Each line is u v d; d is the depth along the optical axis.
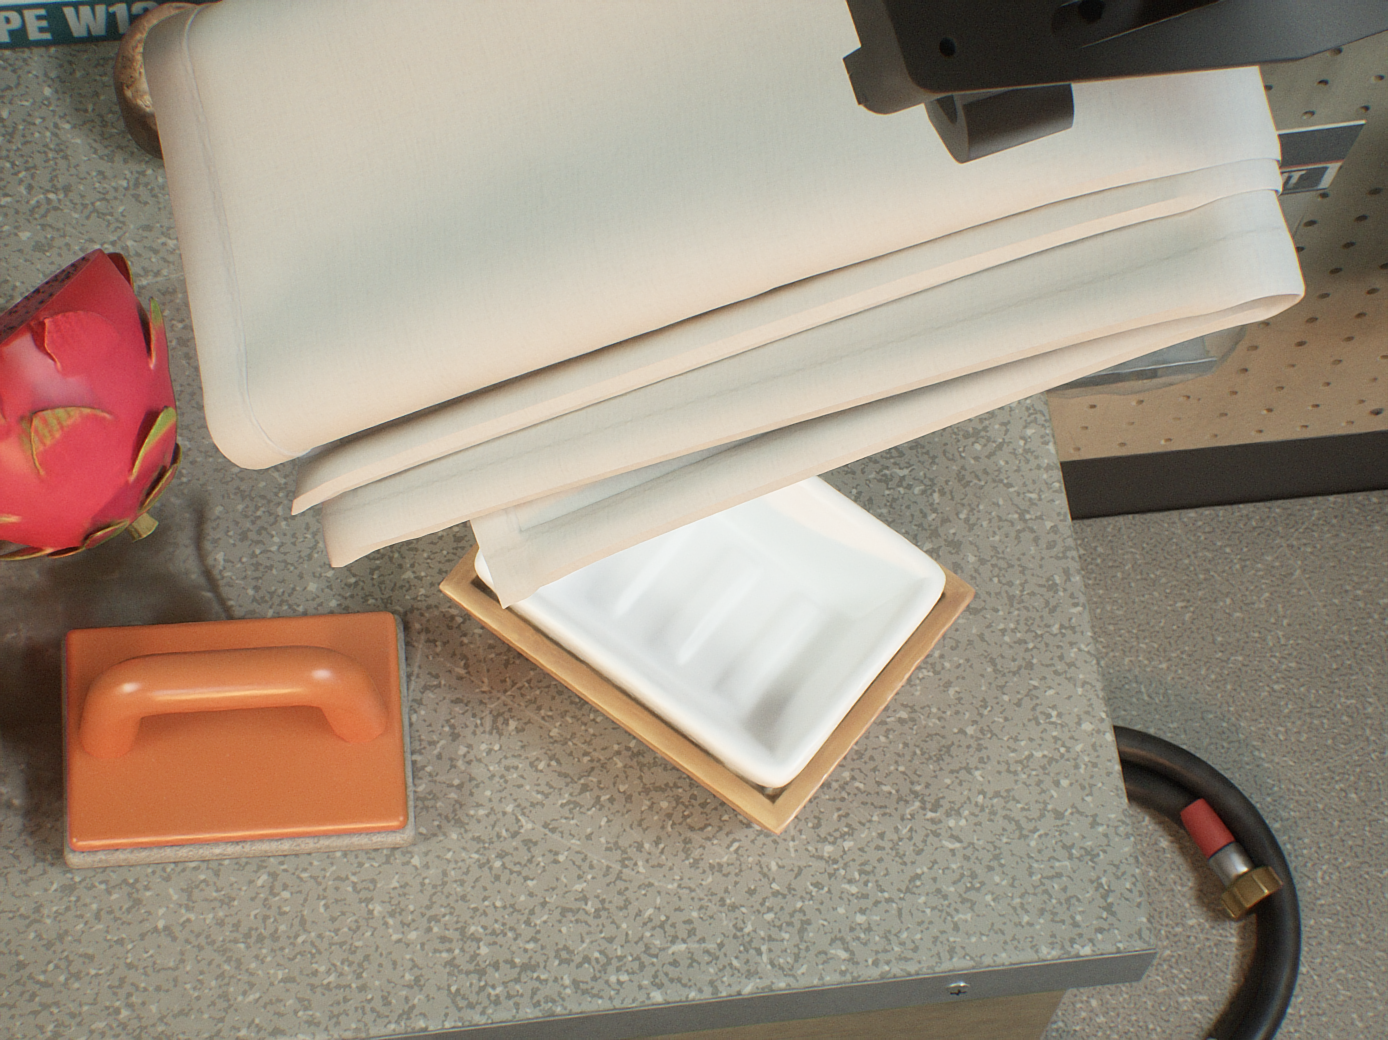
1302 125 1.529
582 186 0.656
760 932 0.969
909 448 1.037
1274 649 1.870
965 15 0.498
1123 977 0.996
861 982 0.967
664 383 0.671
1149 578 1.883
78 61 1.076
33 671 0.988
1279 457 1.859
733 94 0.640
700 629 0.980
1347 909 1.809
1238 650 1.868
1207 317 0.611
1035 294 0.616
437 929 0.963
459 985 0.957
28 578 1.001
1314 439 1.843
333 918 0.963
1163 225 0.602
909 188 0.615
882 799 0.988
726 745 0.938
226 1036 0.946
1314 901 1.809
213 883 0.965
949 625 0.973
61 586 1.000
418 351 0.674
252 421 0.697
